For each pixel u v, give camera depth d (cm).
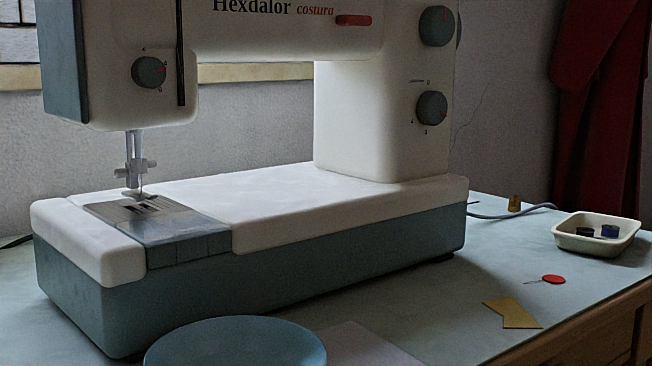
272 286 50.0
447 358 45.1
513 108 135.6
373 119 60.0
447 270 62.5
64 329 48.8
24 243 68.8
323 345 42.0
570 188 150.8
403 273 61.5
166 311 44.1
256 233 47.9
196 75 46.8
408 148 60.9
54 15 43.3
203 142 87.7
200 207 51.3
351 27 54.9
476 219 80.7
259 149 94.1
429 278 60.3
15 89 68.1
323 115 65.6
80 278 44.4
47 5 44.1
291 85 95.8
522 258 66.3
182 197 54.4
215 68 83.4
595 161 139.3
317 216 51.7
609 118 137.3
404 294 56.4
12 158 71.9
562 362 56.9
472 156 129.1
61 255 47.3
